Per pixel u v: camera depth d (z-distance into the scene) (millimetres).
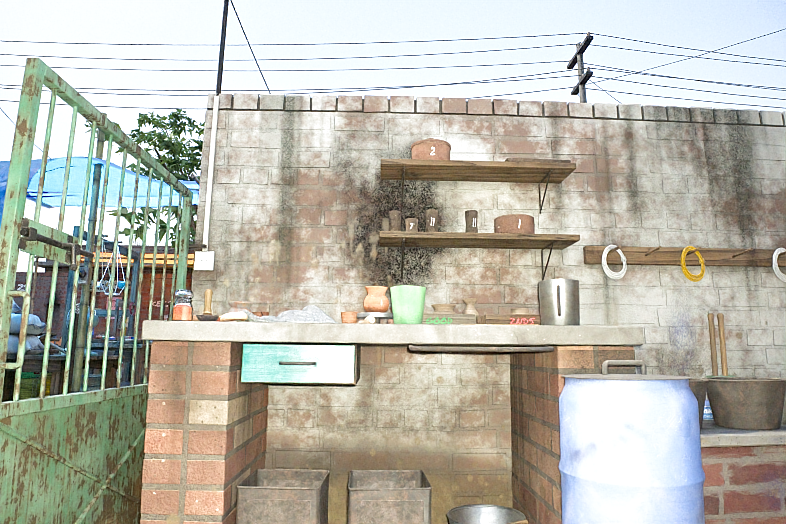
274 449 2225
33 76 1238
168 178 2071
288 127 2463
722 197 2474
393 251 2379
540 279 2381
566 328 1646
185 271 2275
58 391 3625
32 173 3008
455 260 2386
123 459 1724
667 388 1262
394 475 1835
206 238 2353
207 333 1608
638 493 1205
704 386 1801
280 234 2376
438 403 2276
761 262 2398
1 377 1138
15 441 1201
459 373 2303
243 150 2442
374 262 2368
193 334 1606
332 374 1611
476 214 2268
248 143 2446
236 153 2437
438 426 2260
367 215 2403
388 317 2000
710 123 2537
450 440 2252
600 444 1264
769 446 1720
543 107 2536
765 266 2412
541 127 2508
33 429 1269
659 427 1224
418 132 2481
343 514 2185
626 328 1651
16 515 1198
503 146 2483
